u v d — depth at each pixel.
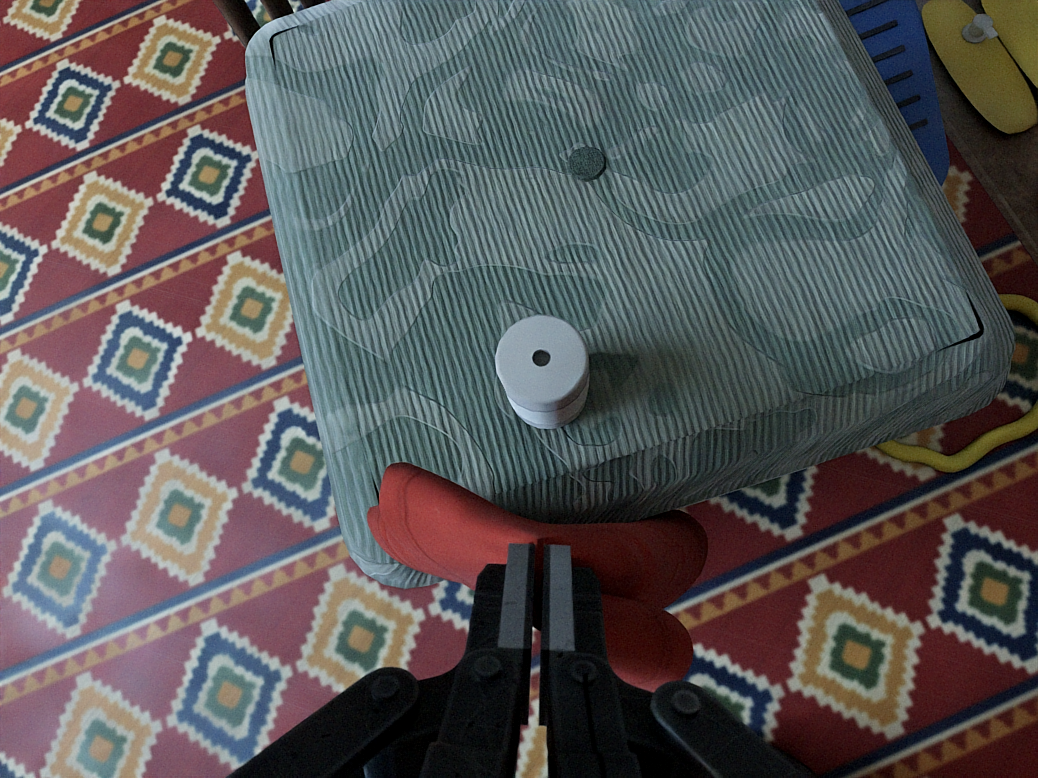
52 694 0.676
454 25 0.388
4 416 0.758
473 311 0.344
